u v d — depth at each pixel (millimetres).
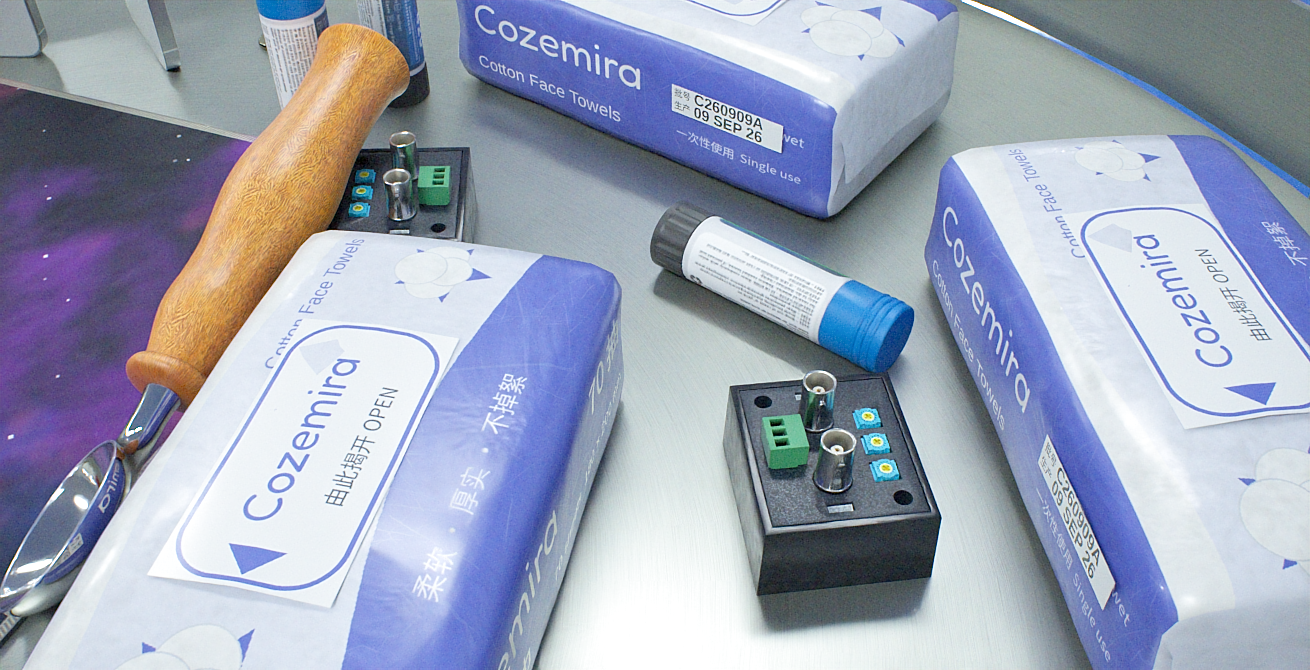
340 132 420
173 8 609
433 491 292
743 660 328
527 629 298
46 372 411
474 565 279
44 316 433
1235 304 335
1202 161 391
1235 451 297
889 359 403
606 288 357
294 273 358
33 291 443
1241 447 298
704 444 386
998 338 364
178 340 366
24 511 366
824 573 339
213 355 370
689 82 461
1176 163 390
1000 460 378
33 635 336
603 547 356
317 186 404
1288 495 287
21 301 439
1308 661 288
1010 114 523
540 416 314
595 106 501
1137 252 352
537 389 319
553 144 511
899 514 330
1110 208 368
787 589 342
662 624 337
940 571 348
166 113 536
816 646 330
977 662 326
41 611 324
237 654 260
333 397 313
